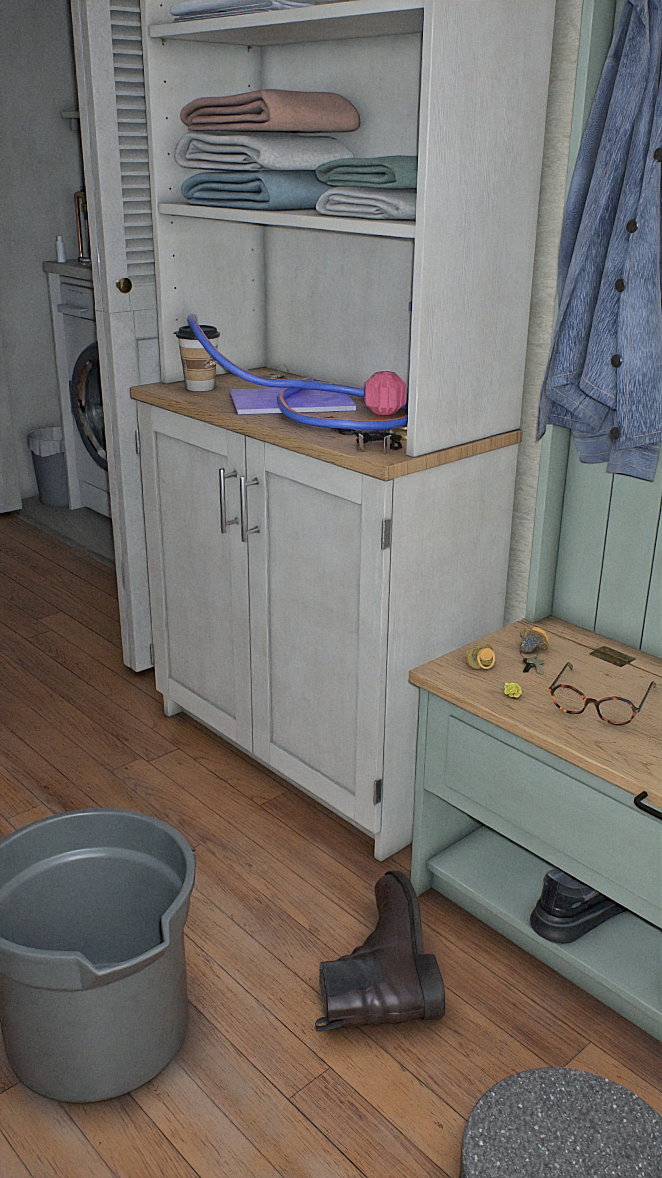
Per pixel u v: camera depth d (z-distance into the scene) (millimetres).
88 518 3732
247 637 2075
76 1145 1411
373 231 1623
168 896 1597
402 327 1992
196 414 1985
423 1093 1493
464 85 1508
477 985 1685
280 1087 1500
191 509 2117
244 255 2205
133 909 1663
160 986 1459
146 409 2132
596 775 1457
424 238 1546
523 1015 1628
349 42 1903
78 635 2855
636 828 1451
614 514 1739
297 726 2038
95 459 3544
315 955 1744
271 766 2247
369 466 1659
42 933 1632
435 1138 1426
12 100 3460
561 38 1619
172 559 2227
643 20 1327
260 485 1907
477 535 1865
